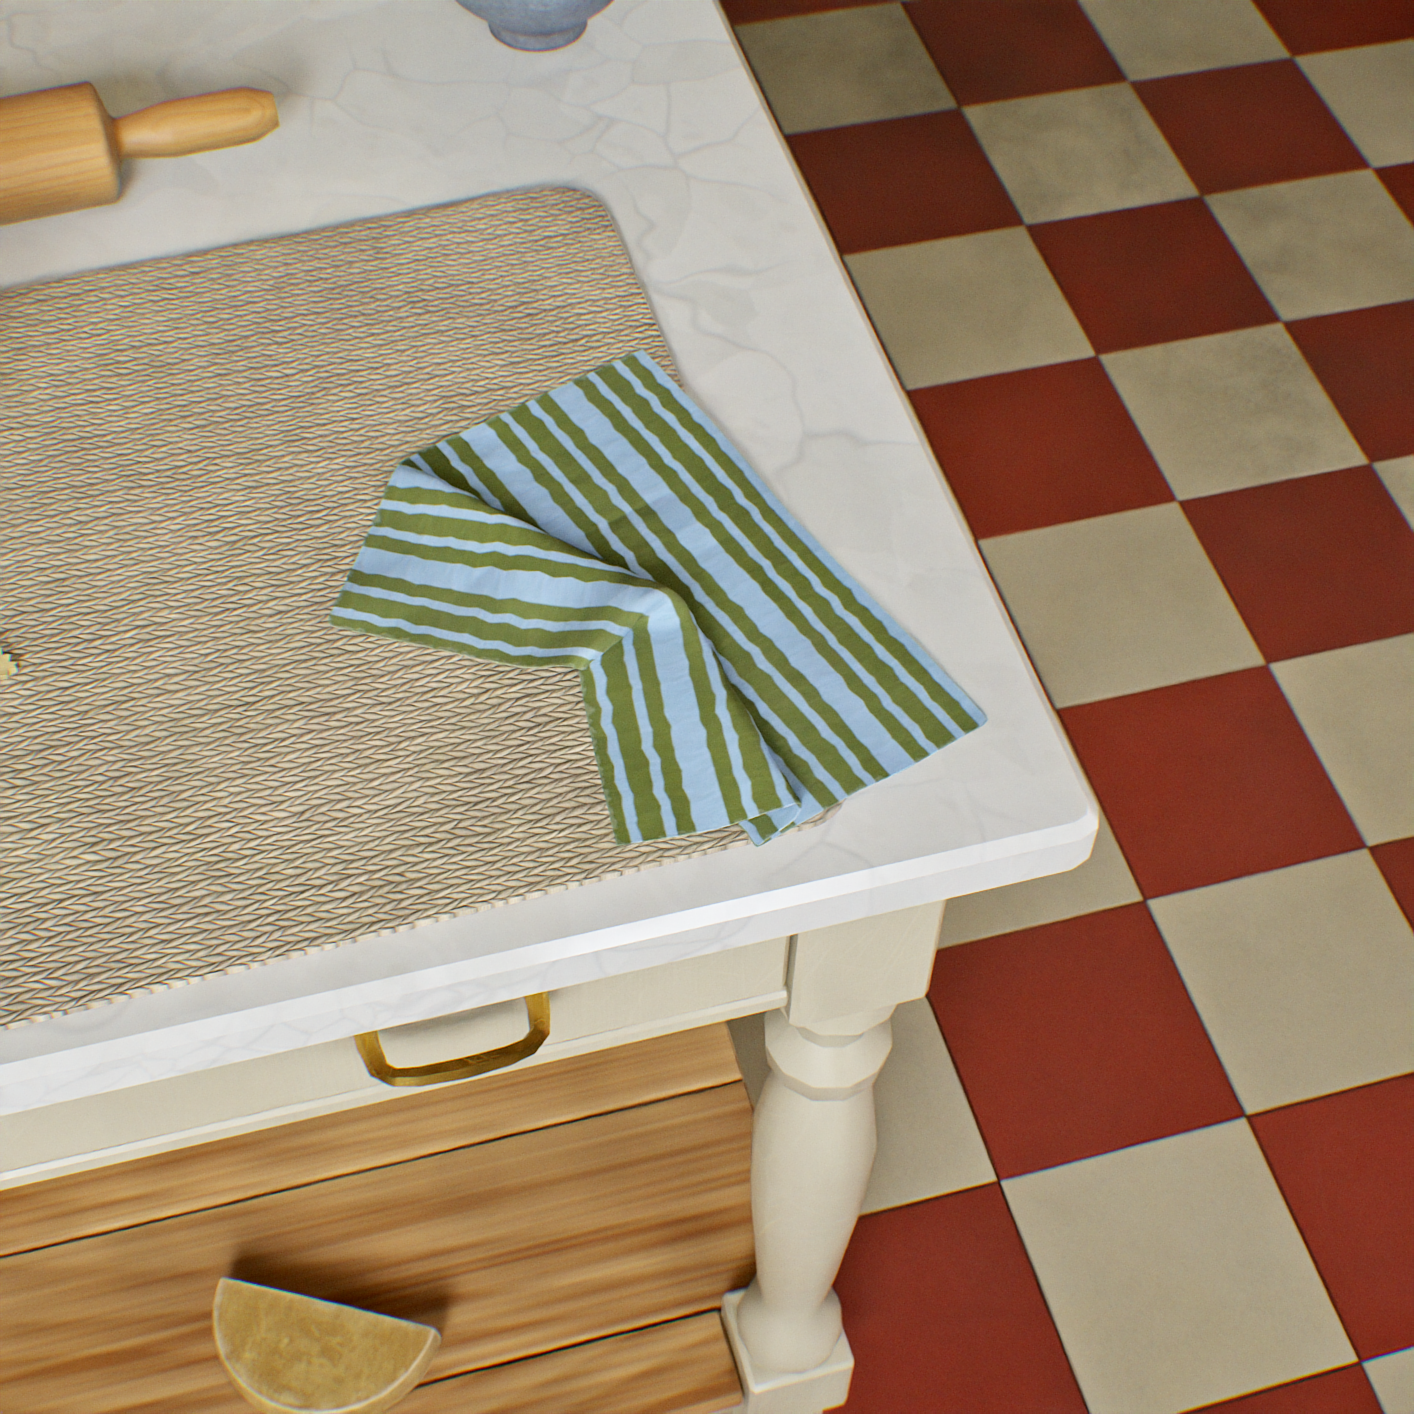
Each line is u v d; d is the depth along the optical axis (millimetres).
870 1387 1557
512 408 965
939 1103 1693
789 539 928
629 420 963
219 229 1038
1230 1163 1670
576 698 872
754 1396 1333
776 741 860
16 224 1037
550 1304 1376
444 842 829
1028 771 862
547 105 1102
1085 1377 1566
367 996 797
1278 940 1791
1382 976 1773
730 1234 1408
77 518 921
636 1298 1380
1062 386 2169
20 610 890
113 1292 1371
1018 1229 1639
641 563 913
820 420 974
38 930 800
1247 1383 1566
